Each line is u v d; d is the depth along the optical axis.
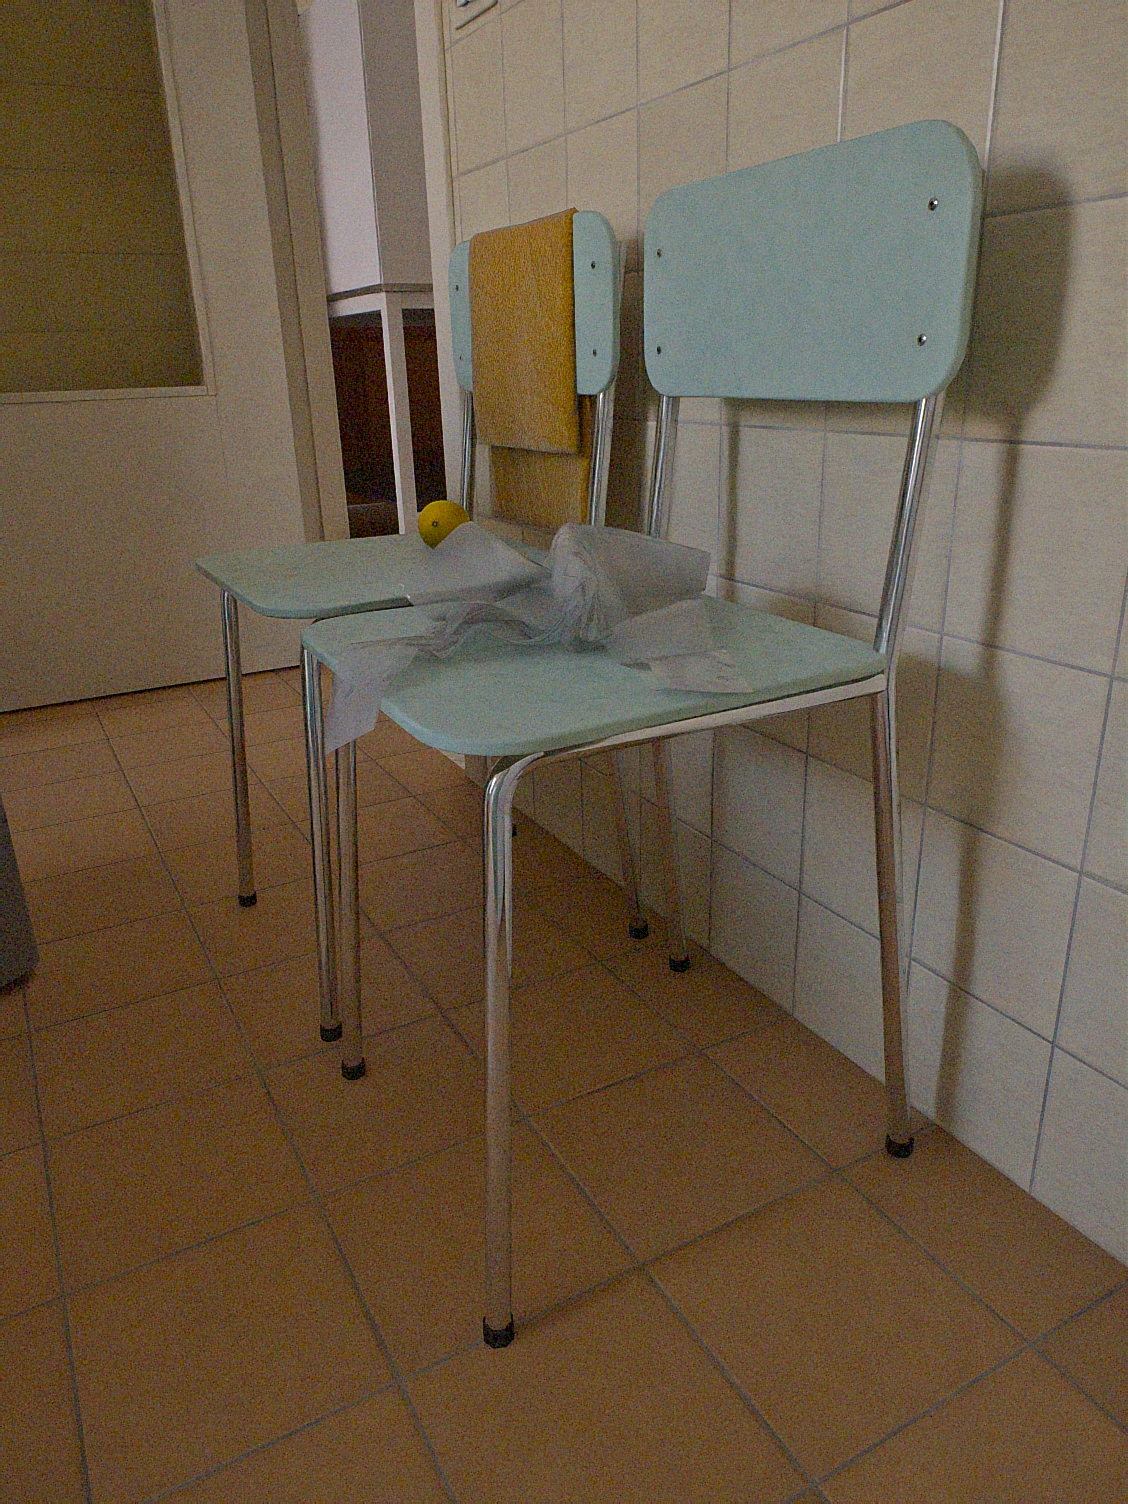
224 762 1.916
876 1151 0.938
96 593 2.238
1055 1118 0.844
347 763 0.937
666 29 1.000
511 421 1.228
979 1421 0.699
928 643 0.864
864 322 0.741
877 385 0.741
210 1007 1.180
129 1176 0.936
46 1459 0.693
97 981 1.237
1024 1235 0.844
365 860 1.519
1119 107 0.647
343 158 3.156
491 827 0.645
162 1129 0.992
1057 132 0.685
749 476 1.021
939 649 0.855
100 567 2.227
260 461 2.319
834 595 0.950
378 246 3.058
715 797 1.179
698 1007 1.153
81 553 2.202
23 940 1.223
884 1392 0.721
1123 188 0.655
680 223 0.903
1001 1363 0.739
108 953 1.296
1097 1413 0.702
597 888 1.418
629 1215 0.876
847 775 0.981
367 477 4.336
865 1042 1.033
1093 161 0.668
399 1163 0.941
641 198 1.085
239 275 2.190
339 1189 0.913
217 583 1.122
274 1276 0.828
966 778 0.857
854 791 0.977
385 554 1.222
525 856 1.516
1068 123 0.677
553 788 1.544
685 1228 0.861
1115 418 0.688
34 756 1.976
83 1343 0.776
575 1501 0.658
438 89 1.407
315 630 0.879
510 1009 0.688
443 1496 0.663
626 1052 1.082
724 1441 0.692
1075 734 0.760
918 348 0.703
